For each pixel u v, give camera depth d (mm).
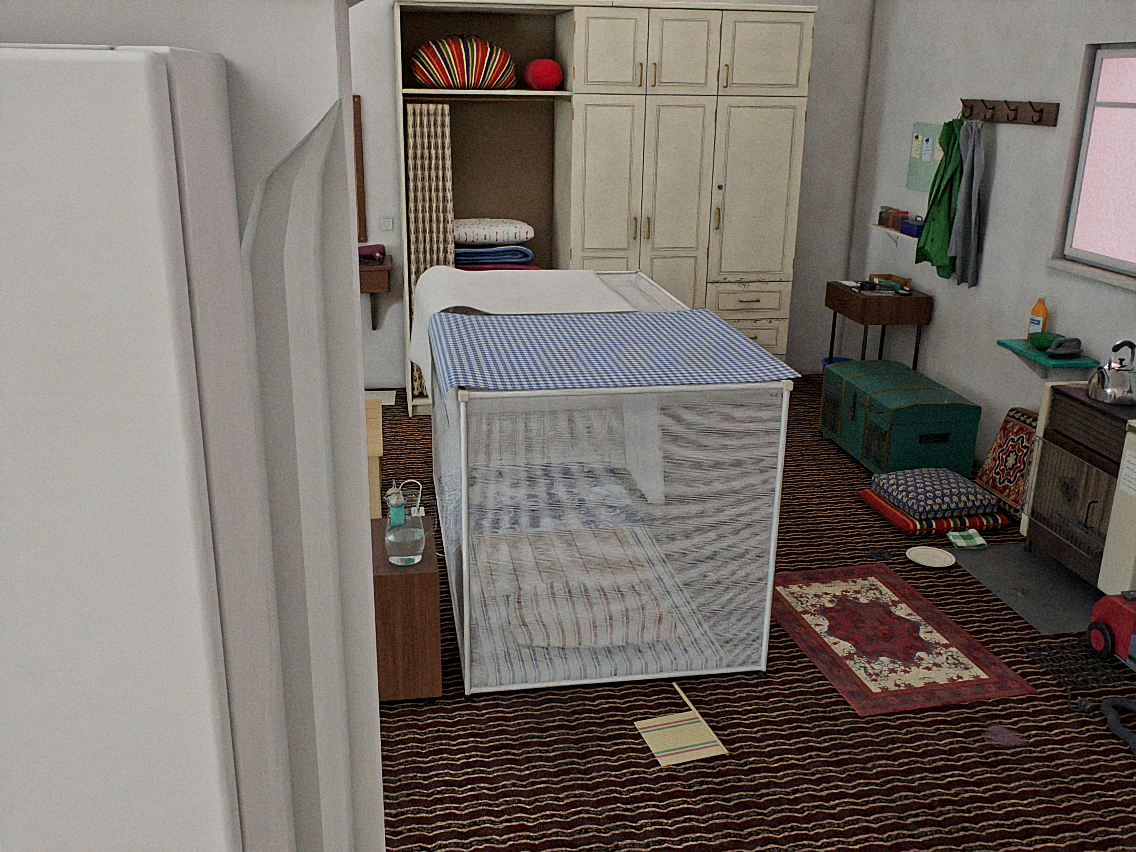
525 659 3266
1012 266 4996
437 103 6016
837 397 5523
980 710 3260
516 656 3424
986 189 5185
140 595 305
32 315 276
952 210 5326
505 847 2649
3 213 267
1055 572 4185
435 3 5300
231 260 373
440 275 4505
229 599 338
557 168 6087
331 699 493
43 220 269
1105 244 4427
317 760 492
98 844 328
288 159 400
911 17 5840
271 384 432
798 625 3738
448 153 5519
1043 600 3956
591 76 5515
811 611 3839
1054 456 4231
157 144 269
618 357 3378
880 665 3492
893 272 6159
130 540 299
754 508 4764
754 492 3218
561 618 3241
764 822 2753
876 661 3514
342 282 451
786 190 5883
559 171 6025
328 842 511
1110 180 4381
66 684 310
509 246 5946
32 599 300
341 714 501
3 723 310
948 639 3661
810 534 4501
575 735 3104
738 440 3154
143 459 293
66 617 303
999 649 3612
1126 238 4301
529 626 3411
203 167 321
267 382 431
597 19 5432
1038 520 4242
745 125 5731
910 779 2932
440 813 2767
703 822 2750
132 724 317
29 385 281
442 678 3385
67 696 311
